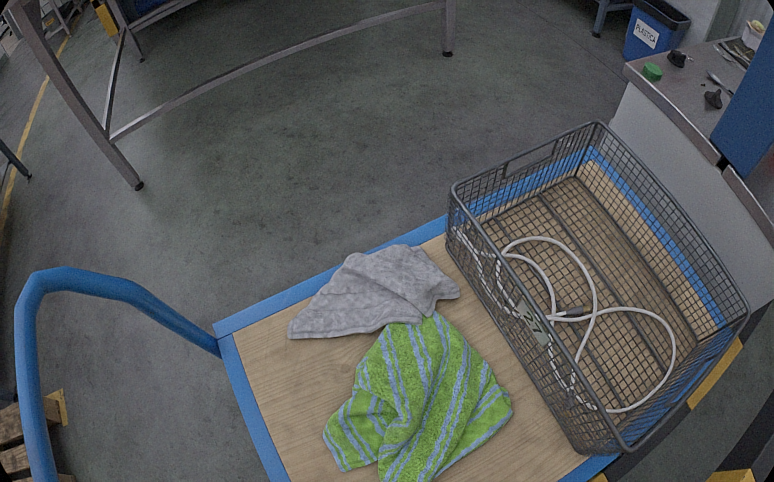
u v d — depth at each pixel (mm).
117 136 1317
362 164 1524
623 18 2110
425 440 463
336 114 1681
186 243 1407
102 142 1281
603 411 343
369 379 459
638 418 413
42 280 273
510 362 524
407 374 466
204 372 1152
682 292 508
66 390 1106
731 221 488
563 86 1707
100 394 1106
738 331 355
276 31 2136
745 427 843
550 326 397
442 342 505
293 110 1722
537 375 510
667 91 539
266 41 2084
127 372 1152
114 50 2459
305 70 1877
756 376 927
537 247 610
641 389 476
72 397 1093
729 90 542
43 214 1594
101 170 1689
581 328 537
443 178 1463
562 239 604
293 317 582
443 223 644
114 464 971
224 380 1137
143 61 2220
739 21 1302
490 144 1534
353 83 1784
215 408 1091
